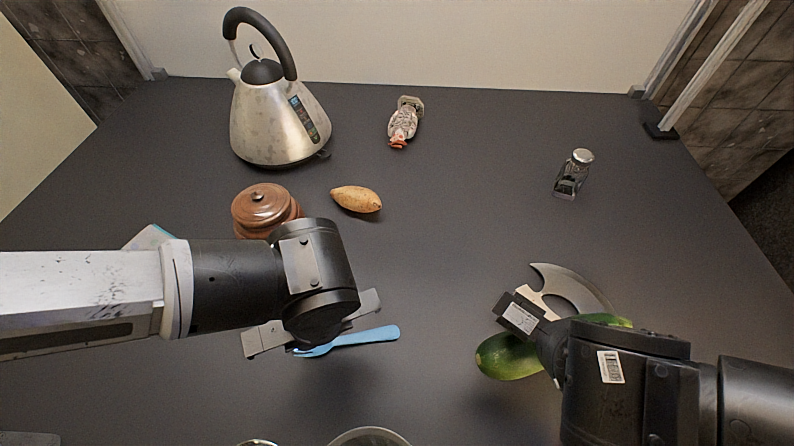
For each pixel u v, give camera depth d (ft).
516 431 1.412
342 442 1.033
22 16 3.145
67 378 1.537
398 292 1.809
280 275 0.707
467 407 1.468
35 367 1.566
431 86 3.111
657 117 2.816
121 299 0.535
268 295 0.669
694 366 0.538
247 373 1.552
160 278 0.591
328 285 0.739
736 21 2.052
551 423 1.431
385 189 2.287
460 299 1.785
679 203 2.215
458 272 1.887
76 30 3.219
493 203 2.211
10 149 2.434
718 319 1.720
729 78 3.218
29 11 3.106
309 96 2.318
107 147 2.555
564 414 0.624
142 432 1.407
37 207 2.178
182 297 0.570
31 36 3.288
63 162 2.448
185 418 1.439
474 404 1.475
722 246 2.002
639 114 2.842
